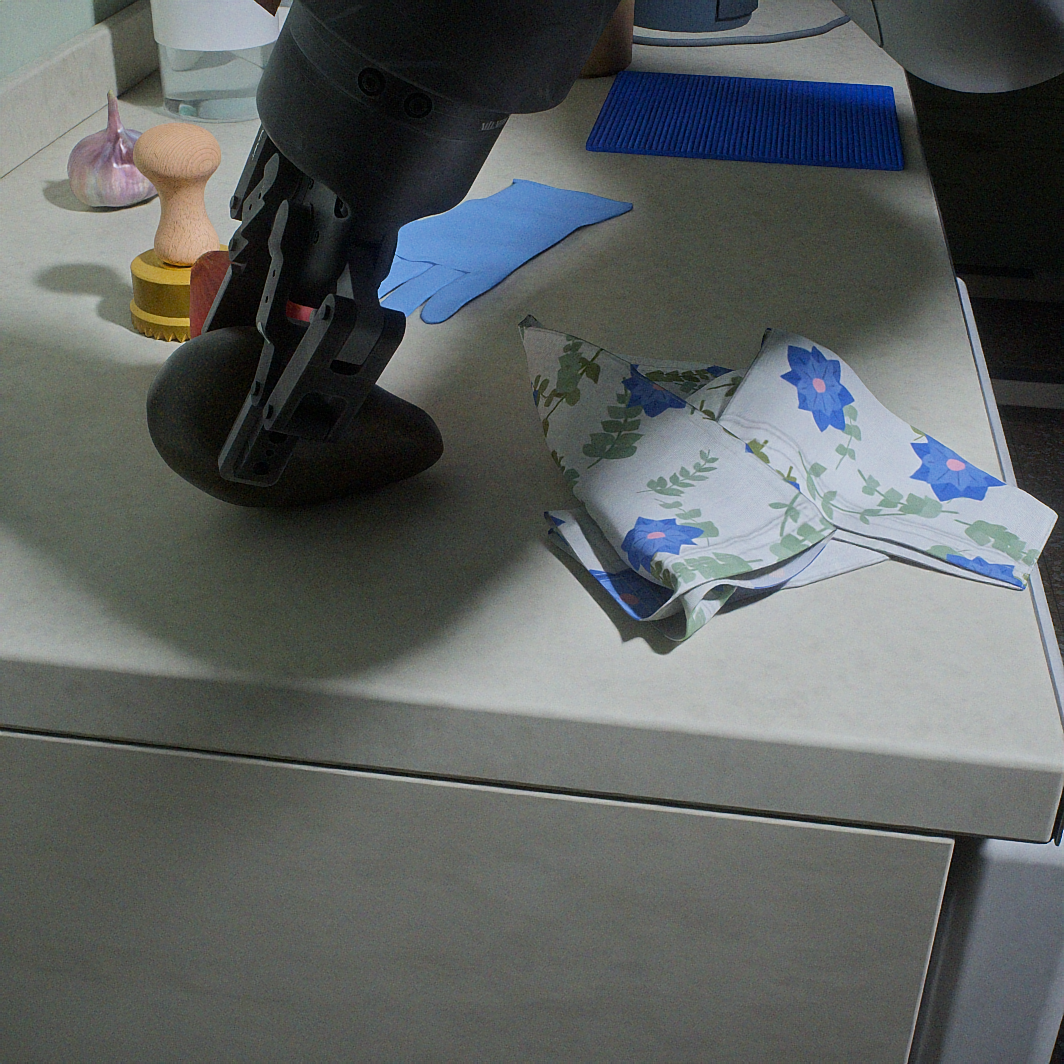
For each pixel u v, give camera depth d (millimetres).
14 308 753
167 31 1004
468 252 809
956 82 328
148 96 1088
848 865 496
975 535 570
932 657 509
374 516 584
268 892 543
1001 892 527
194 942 563
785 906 509
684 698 488
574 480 578
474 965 546
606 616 527
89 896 559
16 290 773
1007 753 467
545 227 845
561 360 641
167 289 709
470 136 462
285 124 461
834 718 480
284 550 562
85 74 1024
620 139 1003
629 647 512
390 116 447
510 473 615
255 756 514
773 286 793
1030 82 328
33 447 628
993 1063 569
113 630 516
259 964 563
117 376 688
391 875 530
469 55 423
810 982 525
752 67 1186
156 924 561
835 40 1268
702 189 928
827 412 597
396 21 417
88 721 514
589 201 900
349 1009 568
